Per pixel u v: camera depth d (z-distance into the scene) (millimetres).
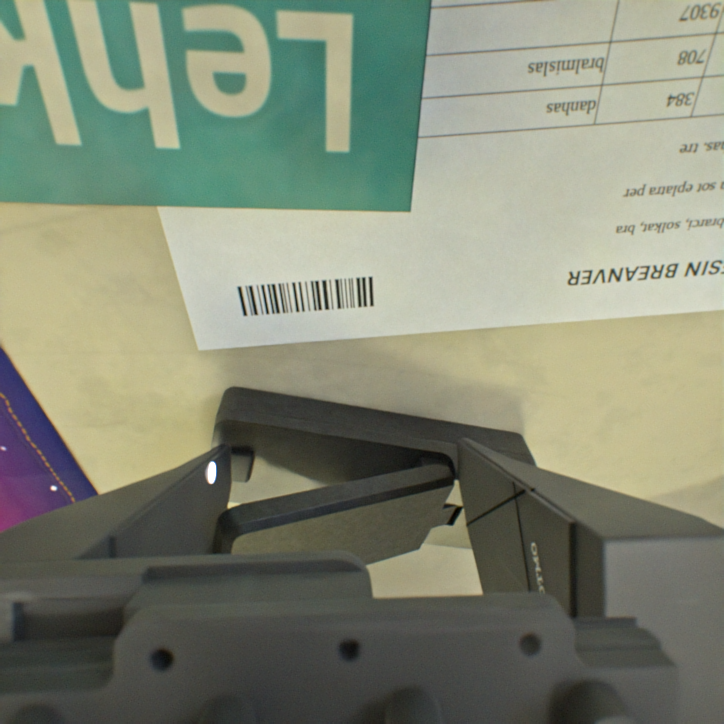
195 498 121
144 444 174
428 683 61
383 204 126
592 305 153
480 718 61
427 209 133
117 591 70
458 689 61
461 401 172
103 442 172
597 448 189
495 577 124
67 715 59
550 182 131
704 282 151
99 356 153
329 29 105
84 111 111
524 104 120
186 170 119
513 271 145
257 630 60
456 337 157
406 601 62
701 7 112
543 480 110
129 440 173
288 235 135
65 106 110
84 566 73
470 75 116
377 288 145
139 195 121
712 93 122
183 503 114
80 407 163
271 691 60
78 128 113
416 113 115
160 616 60
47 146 114
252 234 134
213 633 59
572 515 89
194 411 167
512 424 179
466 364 163
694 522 85
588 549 84
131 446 174
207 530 130
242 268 139
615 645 65
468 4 109
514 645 61
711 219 140
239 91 110
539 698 61
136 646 59
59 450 171
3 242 132
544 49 114
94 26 103
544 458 190
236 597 66
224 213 130
